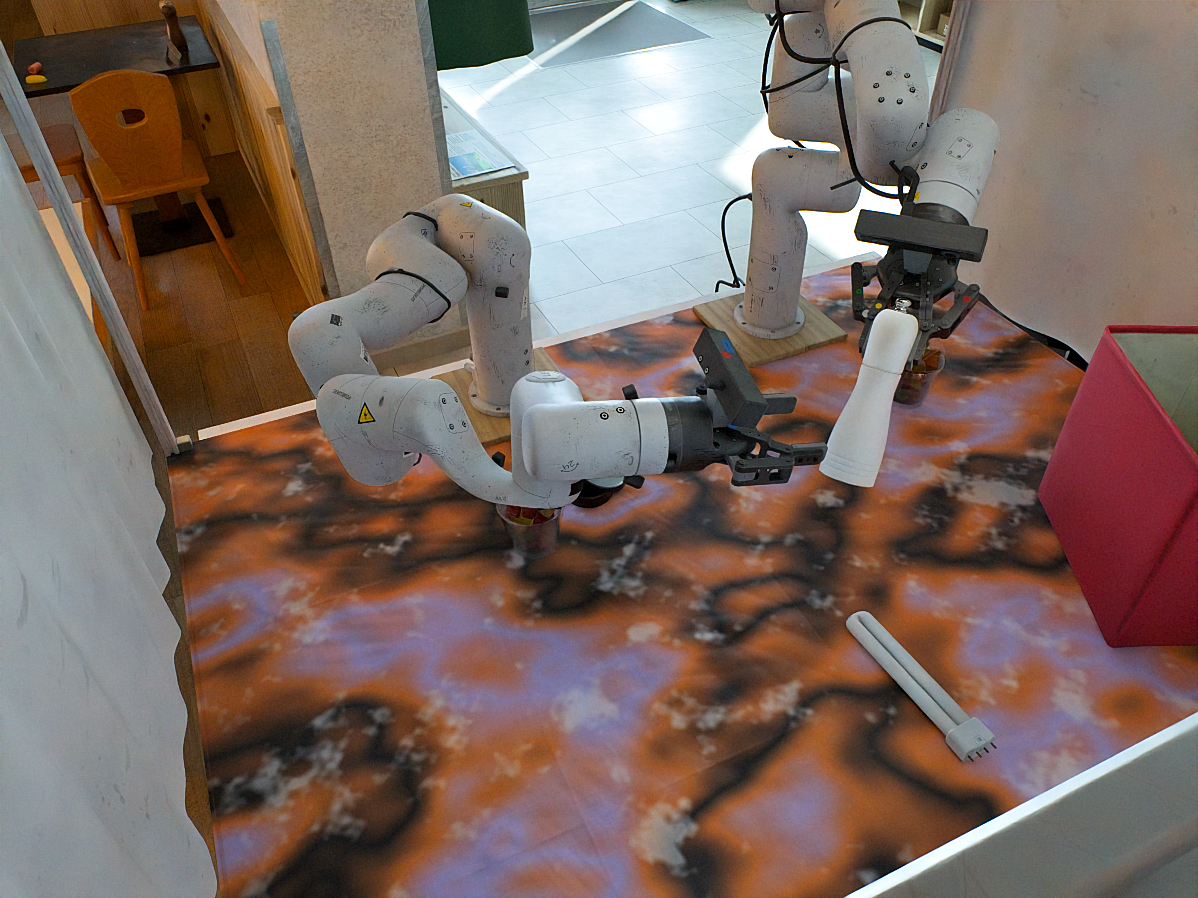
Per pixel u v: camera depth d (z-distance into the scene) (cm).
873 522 123.2
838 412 141.5
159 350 320.8
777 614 111.5
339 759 97.8
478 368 138.1
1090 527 110.6
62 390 95.6
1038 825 6.7
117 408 116.6
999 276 160.9
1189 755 7.1
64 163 340.5
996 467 131.1
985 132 95.3
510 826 91.7
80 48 346.5
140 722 86.5
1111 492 105.8
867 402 90.3
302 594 115.6
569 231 382.8
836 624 110.2
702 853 89.2
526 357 137.1
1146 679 103.3
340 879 88.0
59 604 73.6
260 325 331.9
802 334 156.0
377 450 103.3
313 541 122.6
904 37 95.9
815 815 91.9
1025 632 108.7
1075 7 133.0
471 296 128.8
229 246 378.9
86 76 321.5
